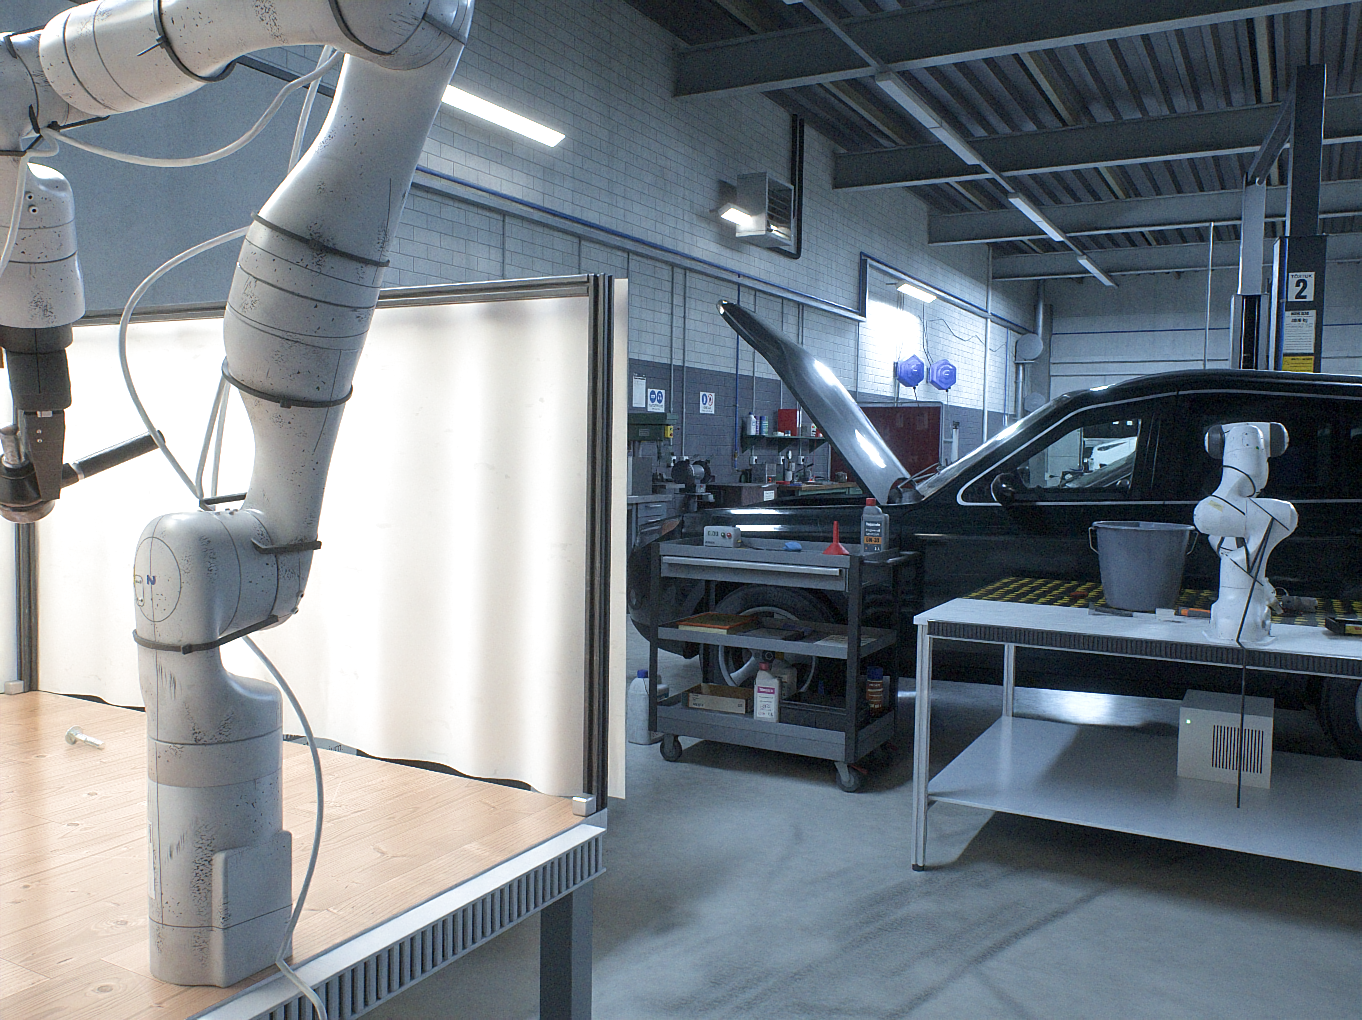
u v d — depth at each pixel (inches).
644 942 114.74
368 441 53.44
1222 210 601.29
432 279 295.10
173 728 30.53
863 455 210.59
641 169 384.54
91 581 64.74
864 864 137.30
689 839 144.99
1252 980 108.69
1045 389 944.65
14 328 34.10
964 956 112.80
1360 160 550.72
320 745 96.08
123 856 40.31
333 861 40.17
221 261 117.44
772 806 158.87
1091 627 127.74
